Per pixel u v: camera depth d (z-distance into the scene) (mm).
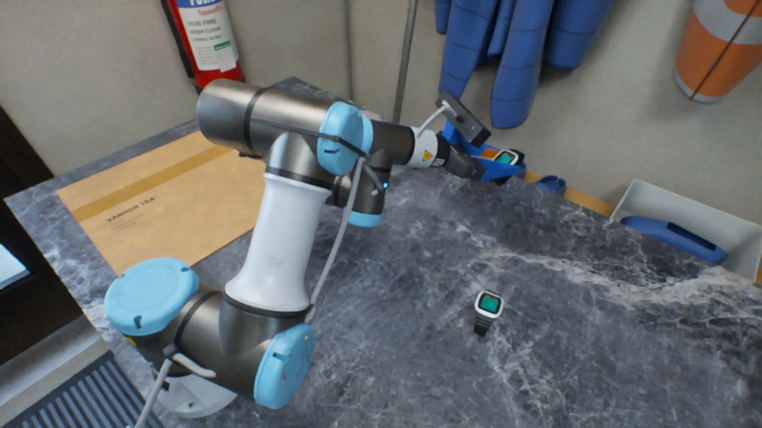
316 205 406
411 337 601
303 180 386
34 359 1349
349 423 514
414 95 1618
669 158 1124
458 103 615
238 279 402
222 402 520
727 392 545
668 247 733
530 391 544
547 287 668
